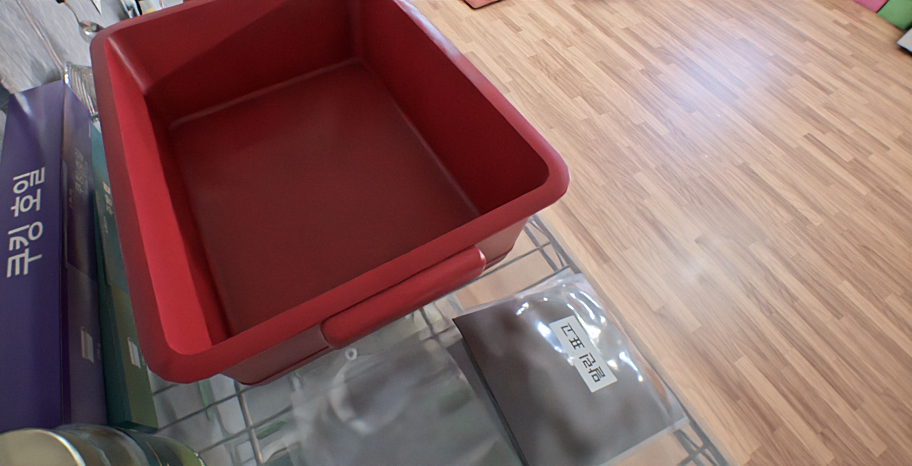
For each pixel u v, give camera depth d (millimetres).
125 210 267
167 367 213
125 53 392
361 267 375
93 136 415
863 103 2483
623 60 2661
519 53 2679
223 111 481
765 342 1661
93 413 250
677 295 1777
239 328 342
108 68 346
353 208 409
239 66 463
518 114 319
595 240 1927
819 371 1594
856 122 2387
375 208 410
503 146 331
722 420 1499
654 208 2028
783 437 1464
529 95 2461
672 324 1706
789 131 2335
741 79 2584
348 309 234
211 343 285
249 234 392
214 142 455
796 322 1707
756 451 1440
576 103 2430
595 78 2557
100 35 372
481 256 254
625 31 2839
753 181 2128
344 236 392
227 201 412
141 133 354
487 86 336
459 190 421
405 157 445
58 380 233
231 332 337
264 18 440
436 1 3000
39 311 255
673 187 2101
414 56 408
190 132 463
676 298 1770
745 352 1639
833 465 1410
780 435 1468
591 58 2665
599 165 2175
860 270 1843
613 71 2598
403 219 403
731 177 2141
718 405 1528
